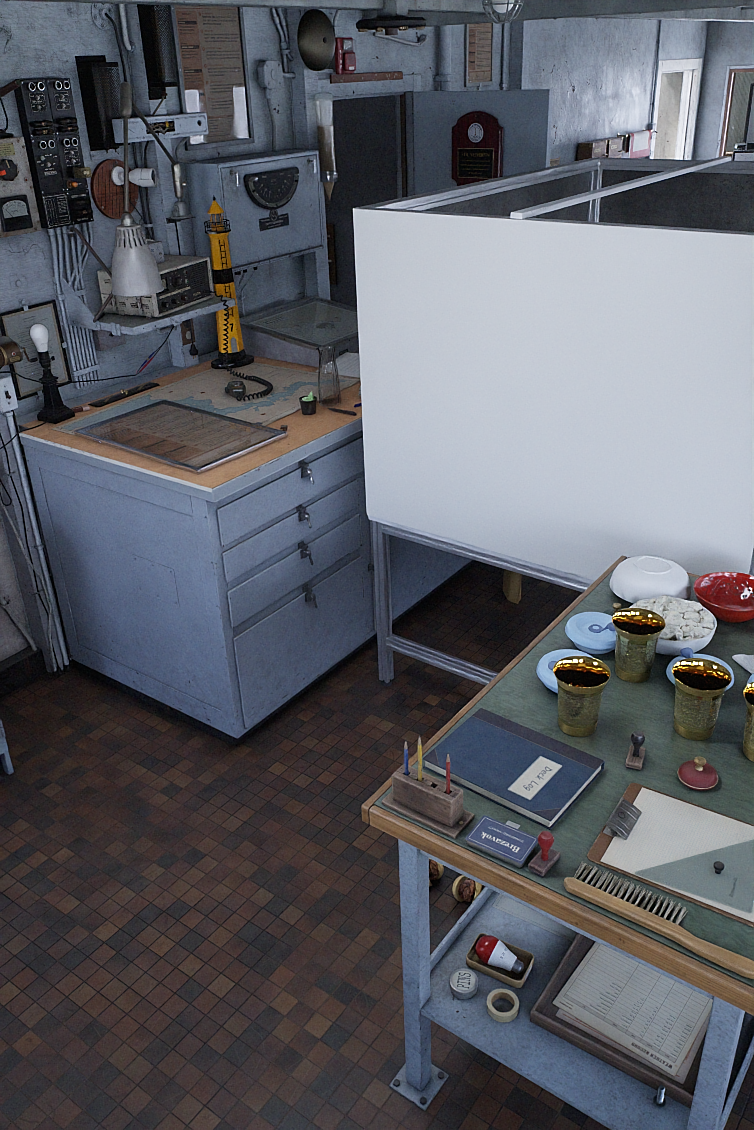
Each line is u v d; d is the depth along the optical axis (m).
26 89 3.060
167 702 3.392
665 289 2.297
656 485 2.522
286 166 3.911
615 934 1.488
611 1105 1.809
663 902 1.528
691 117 7.783
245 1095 2.159
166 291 3.376
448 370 2.781
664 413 2.427
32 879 2.763
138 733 3.356
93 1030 2.320
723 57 7.593
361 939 2.533
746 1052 1.860
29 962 2.505
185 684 3.277
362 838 2.863
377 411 3.012
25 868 2.803
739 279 2.184
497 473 2.824
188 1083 2.190
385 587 3.350
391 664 3.525
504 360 2.652
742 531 2.427
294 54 3.985
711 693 1.812
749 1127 2.055
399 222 2.679
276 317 4.094
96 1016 2.354
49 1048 2.281
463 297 2.651
